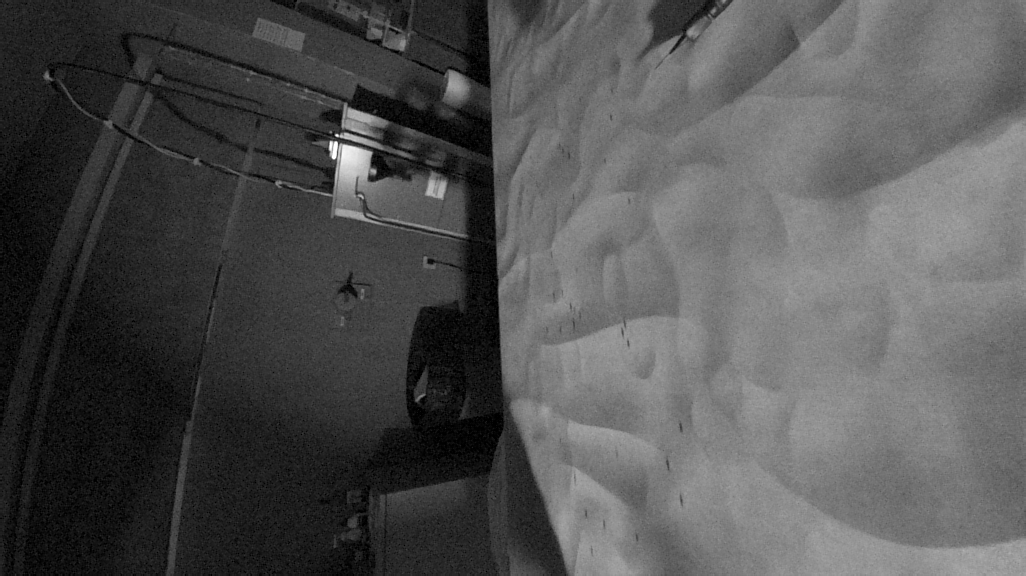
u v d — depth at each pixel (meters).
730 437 0.117
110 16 1.114
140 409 1.083
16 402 0.859
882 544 0.077
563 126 0.233
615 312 0.174
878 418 0.082
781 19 0.111
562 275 0.218
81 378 1.008
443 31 1.718
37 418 0.908
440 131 1.950
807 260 0.101
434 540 1.176
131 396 1.075
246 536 1.185
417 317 1.814
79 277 1.059
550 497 0.205
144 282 1.179
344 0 2.121
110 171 1.179
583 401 0.188
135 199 1.218
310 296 1.548
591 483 0.175
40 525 0.850
